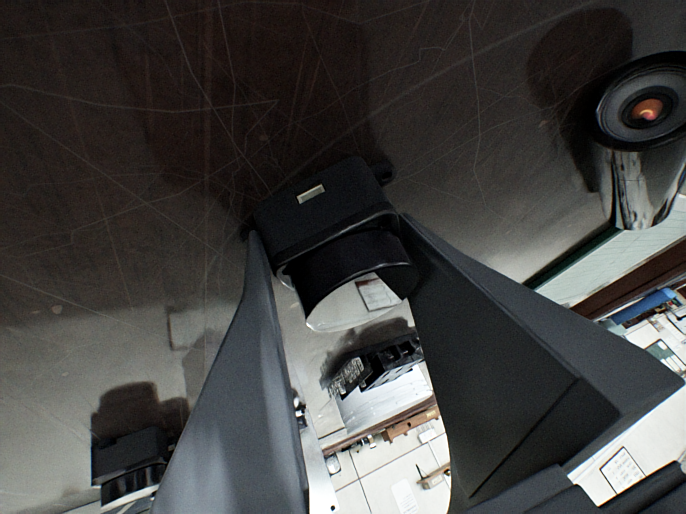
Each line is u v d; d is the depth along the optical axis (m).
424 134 0.095
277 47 0.061
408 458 3.461
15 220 0.068
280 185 0.089
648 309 1.735
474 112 0.096
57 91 0.054
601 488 4.108
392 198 0.115
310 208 0.086
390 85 0.077
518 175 0.137
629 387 0.061
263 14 0.056
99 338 0.114
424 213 0.132
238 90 0.065
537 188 0.154
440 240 0.097
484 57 0.082
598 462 4.317
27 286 0.083
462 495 0.110
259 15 0.056
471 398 0.093
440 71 0.080
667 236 0.380
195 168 0.075
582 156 0.146
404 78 0.077
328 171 0.090
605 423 0.060
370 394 0.368
